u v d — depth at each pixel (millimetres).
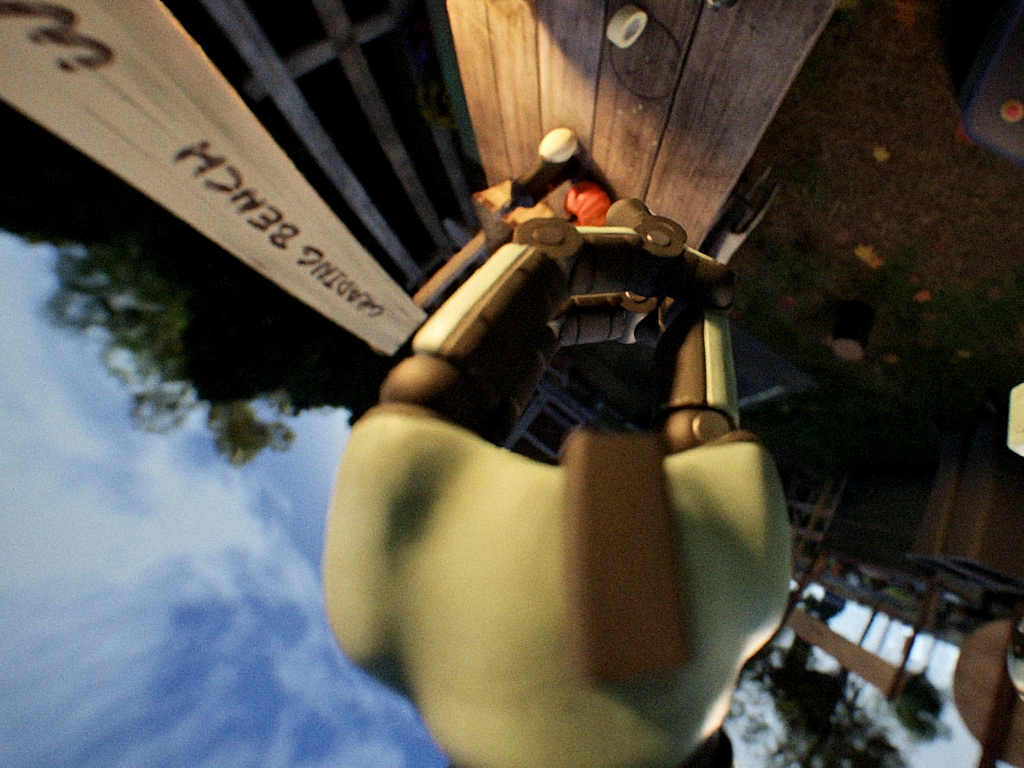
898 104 828
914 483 2216
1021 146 528
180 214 253
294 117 1227
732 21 314
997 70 464
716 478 68
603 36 415
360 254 619
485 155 852
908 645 1334
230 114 256
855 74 839
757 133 415
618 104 498
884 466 2603
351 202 1912
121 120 158
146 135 184
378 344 830
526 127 665
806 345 2037
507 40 492
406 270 2868
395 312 835
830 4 248
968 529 1069
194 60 191
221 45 973
